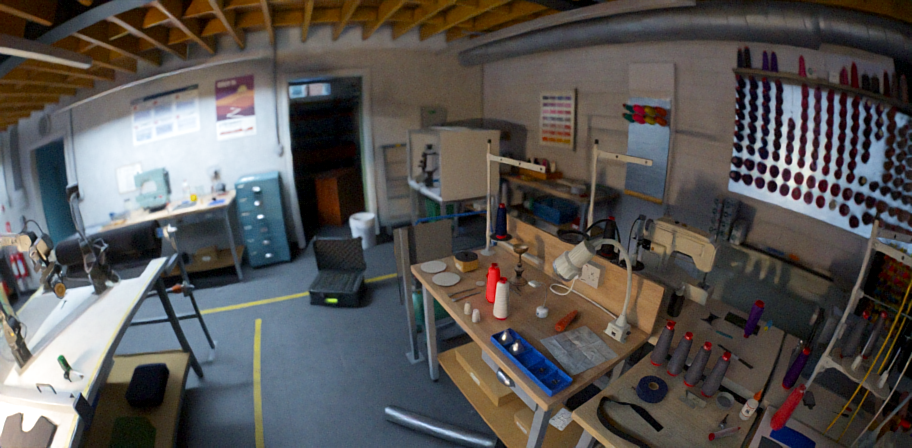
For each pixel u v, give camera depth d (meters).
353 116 6.929
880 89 0.517
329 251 2.868
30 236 0.340
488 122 4.456
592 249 0.891
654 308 0.986
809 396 0.486
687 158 2.085
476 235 4.161
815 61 0.943
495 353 1.001
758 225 1.601
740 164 1.621
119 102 2.071
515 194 4.194
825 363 0.415
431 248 1.891
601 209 2.988
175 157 2.691
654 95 2.191
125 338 1.608
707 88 1.791
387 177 4.114
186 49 2.370
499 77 4.040
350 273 2.878
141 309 2.061
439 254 1.928
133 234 1.295
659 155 2.257
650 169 2.359
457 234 4.085
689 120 2.000
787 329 1.247
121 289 0.981
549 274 1.492
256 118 3.115
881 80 0.488
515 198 4.207
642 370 0.889
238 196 2.867
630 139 2.484
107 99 1.949
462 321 1.178
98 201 2.147
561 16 1.964
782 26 0.922
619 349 0.958
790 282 1.256
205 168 2.933
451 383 1.816
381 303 2.679
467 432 1.368
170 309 1.373
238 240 3.338
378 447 1.330
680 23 1.545
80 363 0.460
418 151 3.601
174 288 1.561
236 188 2.837
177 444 0.971
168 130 2.558
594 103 2.822
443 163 2.807
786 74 1.090
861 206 0.810
